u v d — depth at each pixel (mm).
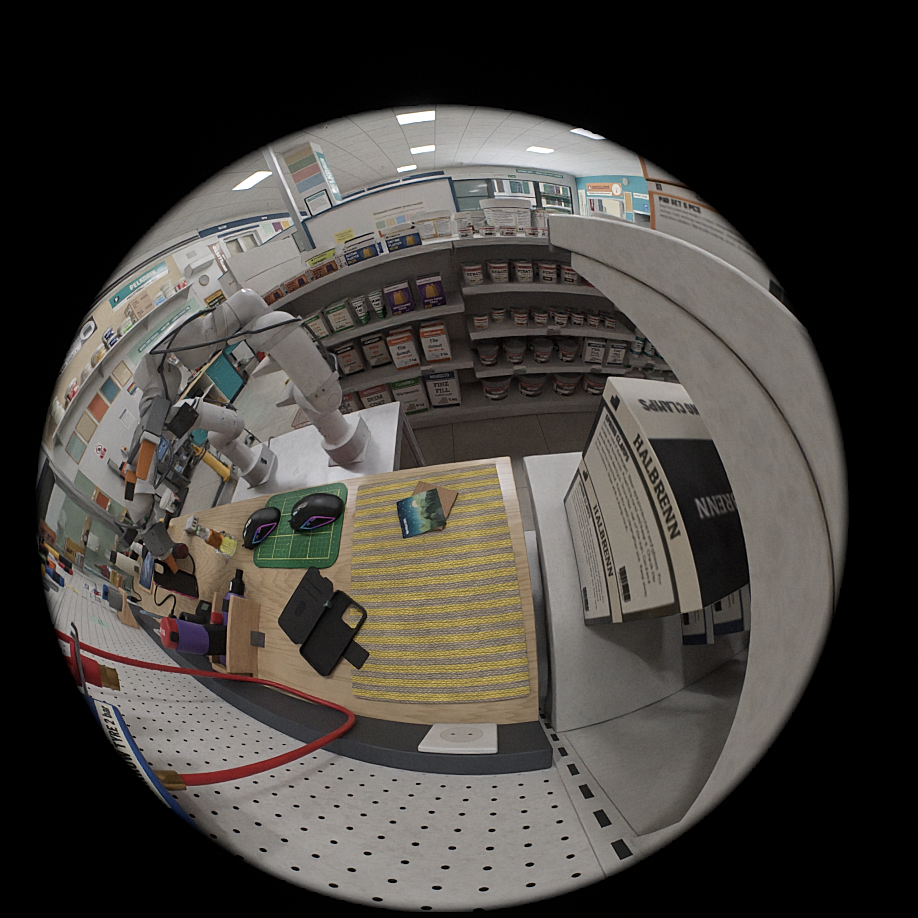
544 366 1257
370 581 383
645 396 158
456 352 1322
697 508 110
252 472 731
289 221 3101
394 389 1448
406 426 869
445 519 402
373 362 1351
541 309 1013
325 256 891
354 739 199
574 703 247
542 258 837
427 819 86
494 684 283
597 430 222
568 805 77
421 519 410
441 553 383
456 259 899
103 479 995
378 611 359
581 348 1192
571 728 228
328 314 942
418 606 353
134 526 266
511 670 288
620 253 50
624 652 261
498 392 1488
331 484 490
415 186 932
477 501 411
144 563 570
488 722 260
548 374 1607
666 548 129
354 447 690
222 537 446
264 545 458
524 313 999
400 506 430
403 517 418
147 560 569
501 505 399
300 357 364
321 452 774
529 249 798
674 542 120
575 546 339
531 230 564
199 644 239
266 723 206
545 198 3497
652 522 147
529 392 1491
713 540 98
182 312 1680
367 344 1239
